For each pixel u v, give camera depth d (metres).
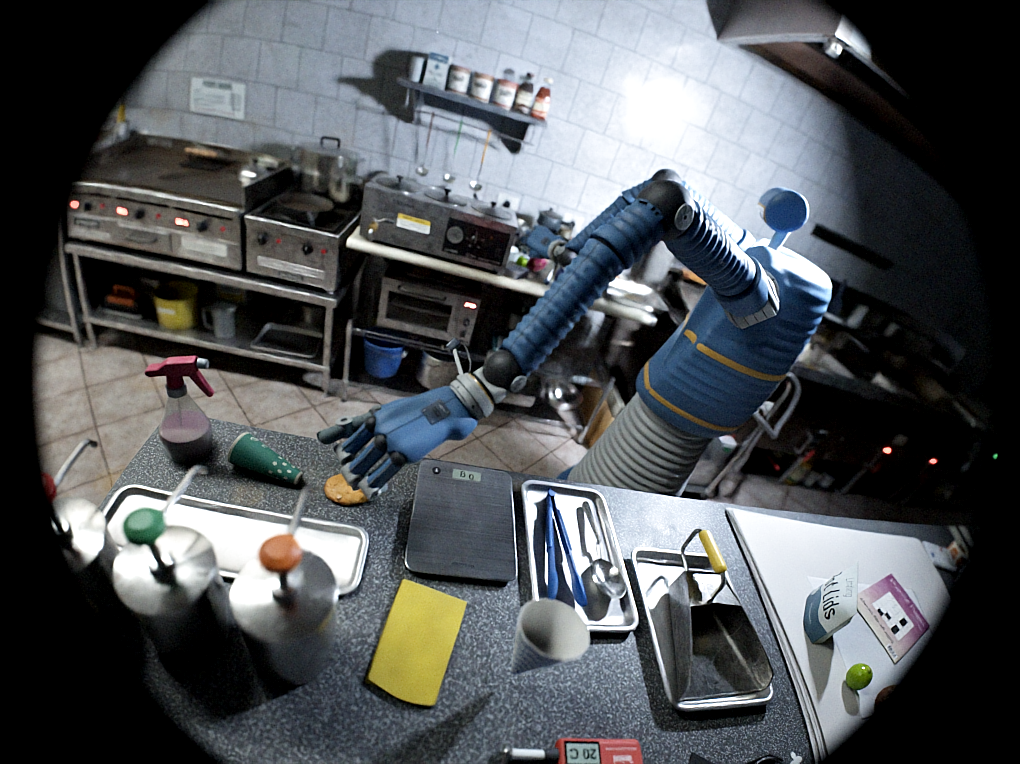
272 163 2.001
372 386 2.153
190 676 0.470
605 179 2.231
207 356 2.143
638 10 1.767
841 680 0.714
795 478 2.775
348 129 2.003
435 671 0.578
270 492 0.732
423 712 0.538
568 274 0.730
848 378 2.214
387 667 0.565
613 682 0.643
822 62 1.791
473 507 0.824
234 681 0.489
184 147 1.901
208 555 0.458
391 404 0.716
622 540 0.890
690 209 0.721
